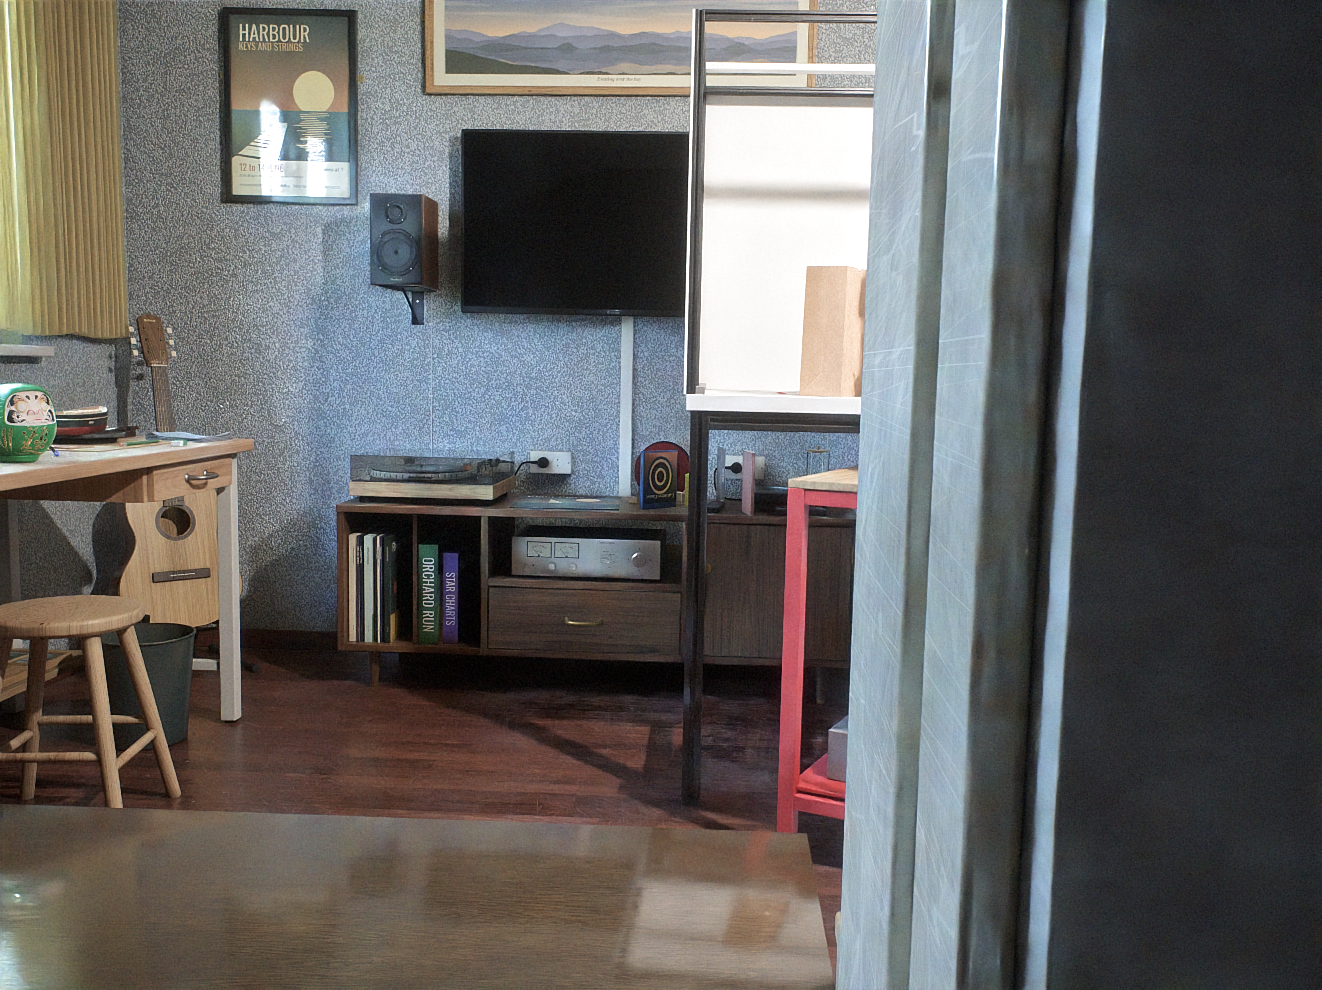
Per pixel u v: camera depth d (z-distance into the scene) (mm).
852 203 3052
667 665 3790
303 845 1244
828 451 3596
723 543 3309
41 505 3356
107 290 3545
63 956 1006
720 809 2557
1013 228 284
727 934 1069
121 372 3769
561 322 3731
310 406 3805
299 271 3759
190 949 1022
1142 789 272
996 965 304
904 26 481
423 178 3706
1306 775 269
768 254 3073
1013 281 285
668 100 3640
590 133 3588
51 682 3409
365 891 1139
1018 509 291
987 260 289
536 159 3606
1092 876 274
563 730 3088
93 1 3440
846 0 3580
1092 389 262
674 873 1195
